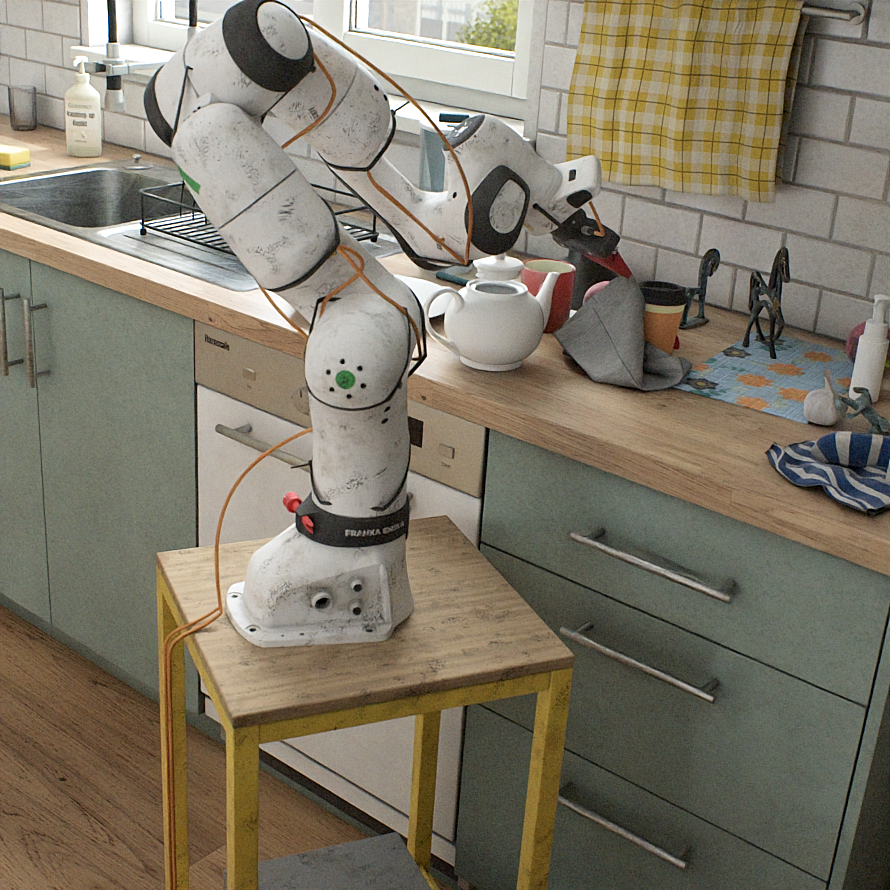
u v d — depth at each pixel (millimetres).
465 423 1859
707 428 1757
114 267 2256
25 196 2798
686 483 1637
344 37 2756
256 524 2220
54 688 2710
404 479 1557
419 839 2059
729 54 2038
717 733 1728
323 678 1489
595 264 2219
